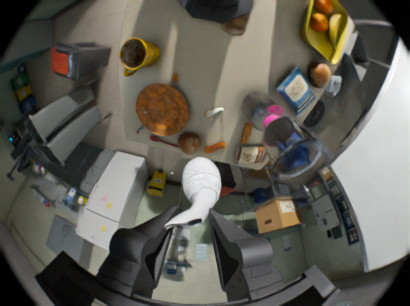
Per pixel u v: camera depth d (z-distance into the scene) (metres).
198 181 0.145
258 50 0.217
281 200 0.881
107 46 0.510
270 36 0.177
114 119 1.141
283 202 0.870
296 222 0.736
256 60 0.241
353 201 0.216
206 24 0.175
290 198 0.902
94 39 0.392
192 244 1.470
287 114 0.359
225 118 0.394
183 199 1.993
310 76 0.222
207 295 0.876
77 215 0.959
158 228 0.061
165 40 0.203
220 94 0.330
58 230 0.472
